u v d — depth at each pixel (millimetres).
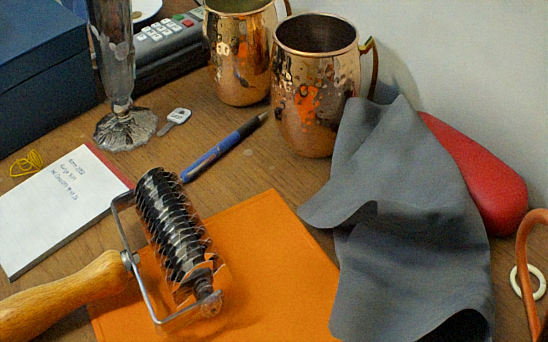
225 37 582
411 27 554
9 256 457
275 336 402
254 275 447
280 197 516
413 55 565
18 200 514
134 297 431
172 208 435
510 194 452
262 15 583
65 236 476
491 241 467
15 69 554
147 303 389
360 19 610
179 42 686
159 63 662
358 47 528
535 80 454
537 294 412
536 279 431
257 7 649
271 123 610
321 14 563
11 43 574
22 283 442
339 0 626
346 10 623
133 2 842
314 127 526
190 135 597
